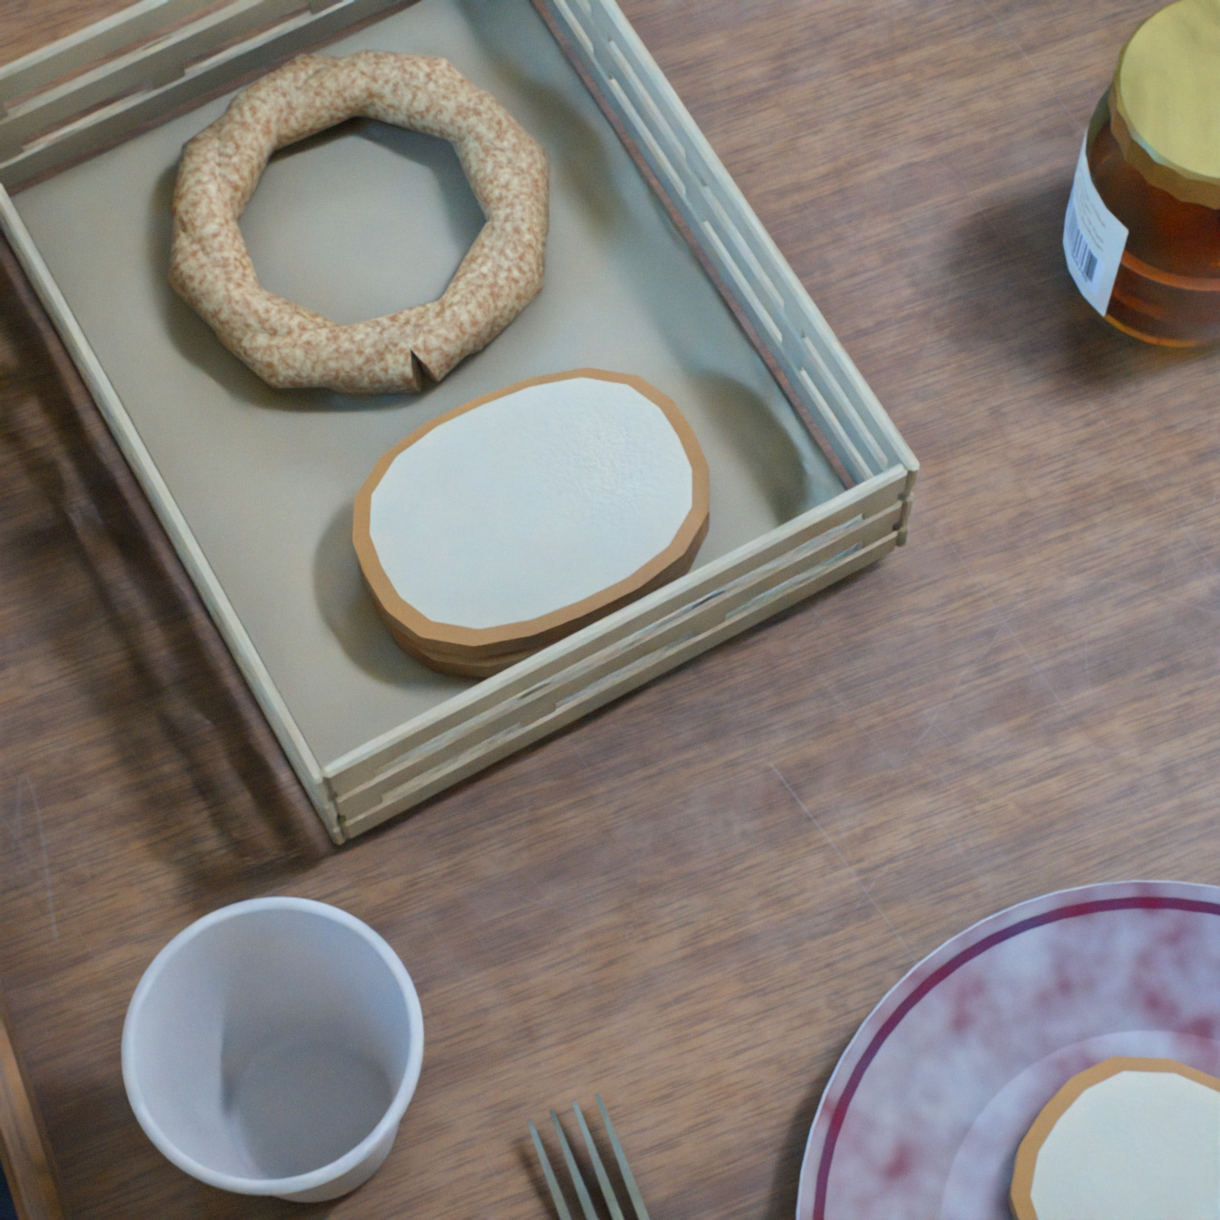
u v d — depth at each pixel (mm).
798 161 955
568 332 919
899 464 836
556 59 958
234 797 875
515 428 876
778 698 884
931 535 903
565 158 943
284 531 895
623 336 918
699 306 922
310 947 789
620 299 923
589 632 818
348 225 936
